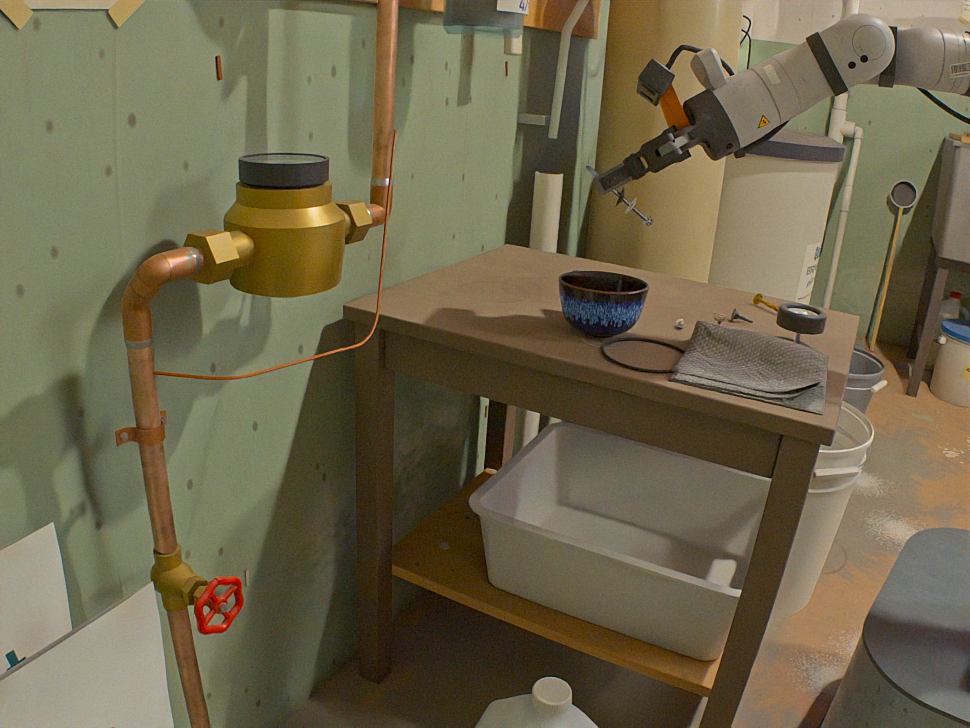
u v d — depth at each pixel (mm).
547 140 1390
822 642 1274
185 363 758
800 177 1416
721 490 1149
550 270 1147
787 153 1378
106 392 676
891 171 2712
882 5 2538
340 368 998
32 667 422
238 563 899
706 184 1241
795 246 1478
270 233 638
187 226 719
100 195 621
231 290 793
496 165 1241
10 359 577
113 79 601
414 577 1087
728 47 1167
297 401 934
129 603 494
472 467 1433
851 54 716
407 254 1074
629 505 1226
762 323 972
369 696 1126
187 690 742
